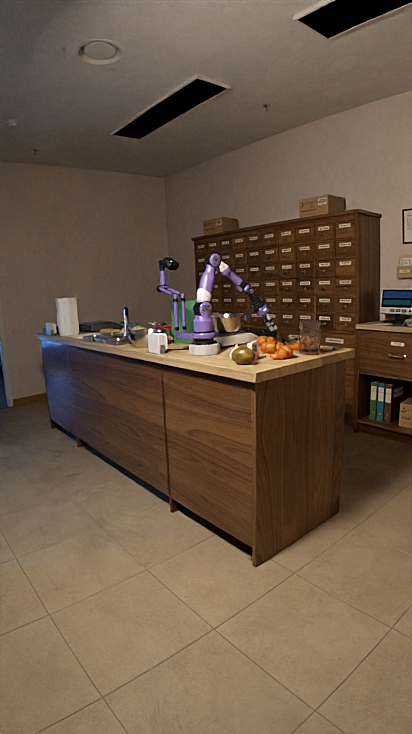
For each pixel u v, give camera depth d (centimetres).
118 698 110.2
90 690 112.9
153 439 220.6
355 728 95.0
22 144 360.3
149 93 281.5
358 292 304.2
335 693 107.1
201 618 142.8
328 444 191.3
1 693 109.9
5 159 396.0
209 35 209.0
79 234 468.3
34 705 106.6
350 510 208.4
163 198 531.8
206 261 189.5
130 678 117.5
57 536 198.5
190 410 189.1
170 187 522.1
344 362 190.8
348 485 235.3
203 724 101.0
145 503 229.2
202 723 101.4
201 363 172.4
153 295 542.8
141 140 381.2
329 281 323.0
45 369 352.1
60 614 145.7
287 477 174.2
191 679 116.6
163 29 201.1
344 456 275.9
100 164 448.6
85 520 213.1
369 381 319.8
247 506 167.9
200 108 313.3
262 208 408.8
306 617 139.2
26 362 450.4
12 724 99.7
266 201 403.1
